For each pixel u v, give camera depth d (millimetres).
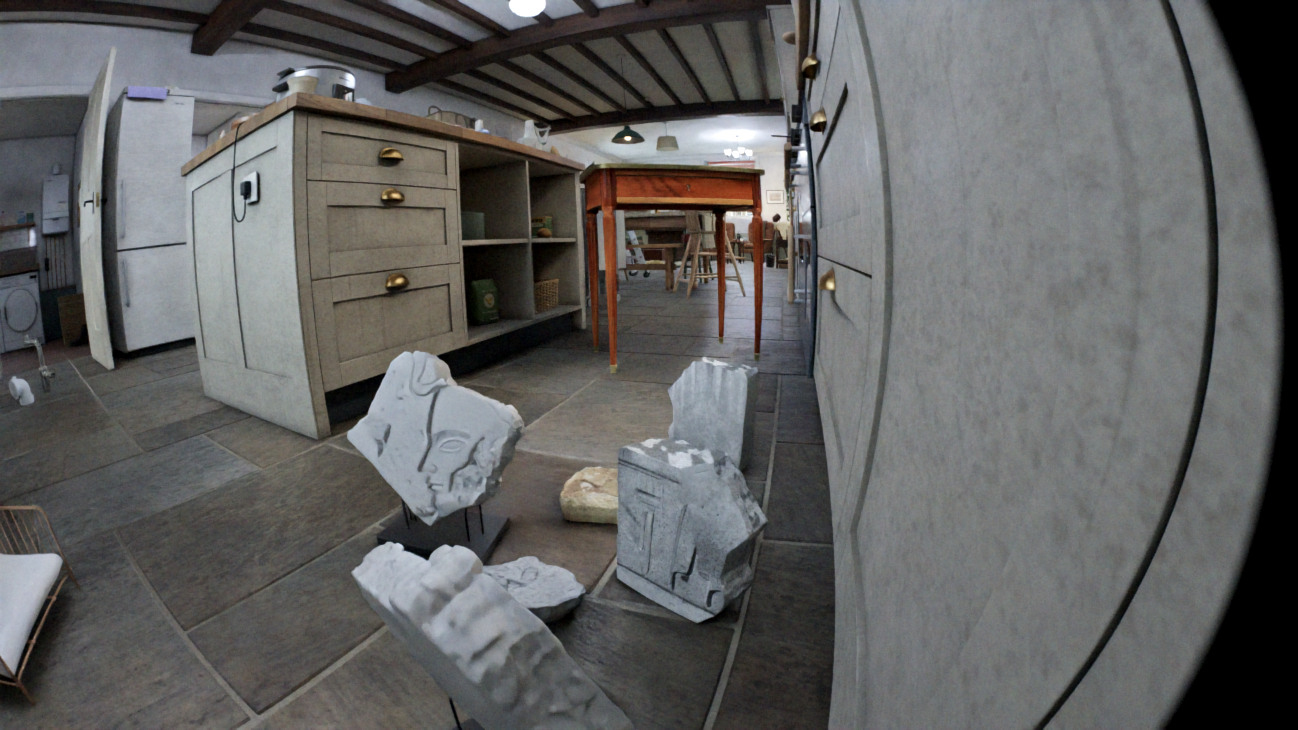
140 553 567
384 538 712
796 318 2708
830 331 839
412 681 429
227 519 741
